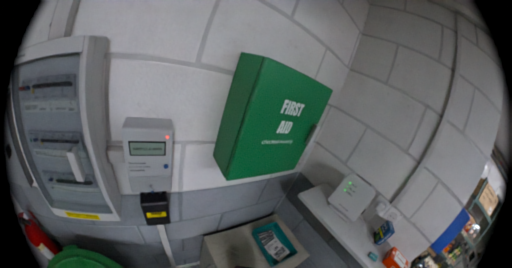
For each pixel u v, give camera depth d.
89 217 0.223
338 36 0.513
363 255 0.375
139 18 0.198
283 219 1.025
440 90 0.300
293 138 0.478
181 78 0.330
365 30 0.560
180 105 0.364
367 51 0.576
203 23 0.284
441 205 0.266
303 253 0.799
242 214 0.860
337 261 0.638
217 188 0.614
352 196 0.532
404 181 0.445
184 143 0.429
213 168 0.540
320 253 0.742
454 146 0.251
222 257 0.652
